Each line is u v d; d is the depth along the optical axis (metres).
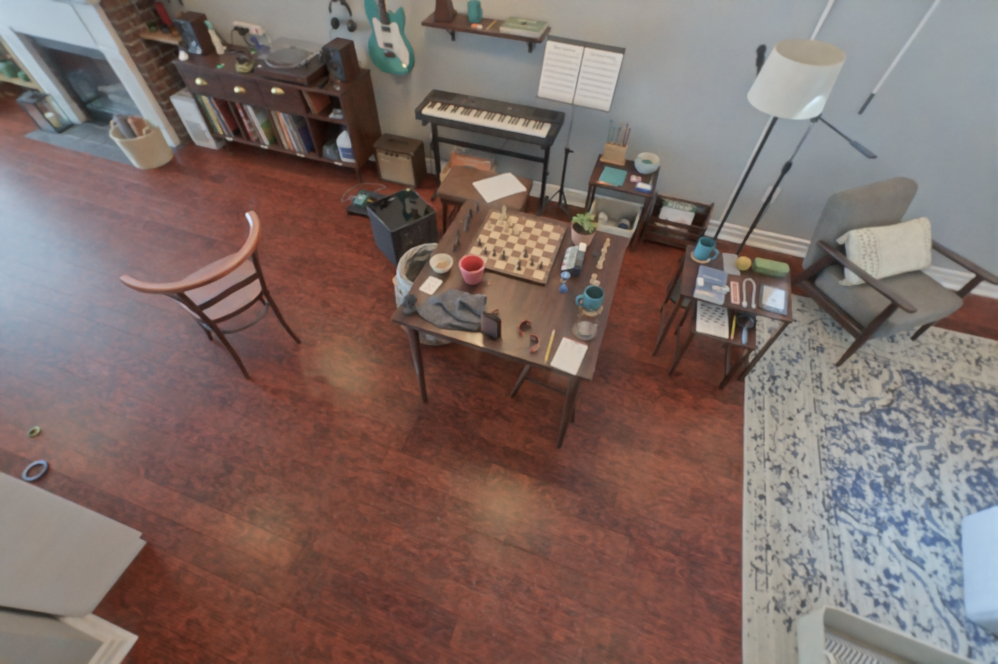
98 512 2.177
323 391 2.574
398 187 3.739
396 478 2.275
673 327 2.862
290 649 1.852
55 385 2.597
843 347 2.768
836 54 1.919
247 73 3.283
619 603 1.951
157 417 2.474
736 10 2.408
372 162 3.958
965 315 2.933
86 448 2.369
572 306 1.988
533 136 2.911
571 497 2.221
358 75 3.273
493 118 3.011
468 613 1.926
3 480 1.492
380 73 3.376
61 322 2.872
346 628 1.894
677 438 2.410
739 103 2.715
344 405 2.521
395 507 2.189
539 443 2.391
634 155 3.171
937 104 2.425
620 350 2.754
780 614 1.930
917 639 1.716
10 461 2.332
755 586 1.990
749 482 2.263
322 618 1.915
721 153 2.960
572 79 2.686
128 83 3.718
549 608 1.939
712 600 1.961
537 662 1.828
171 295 2.081
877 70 2.401
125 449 2.365
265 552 2.067
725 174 3.050
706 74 2.663
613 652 1.849
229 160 3.972
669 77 2.740
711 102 2.762
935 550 2.090
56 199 3.621
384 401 2.537
